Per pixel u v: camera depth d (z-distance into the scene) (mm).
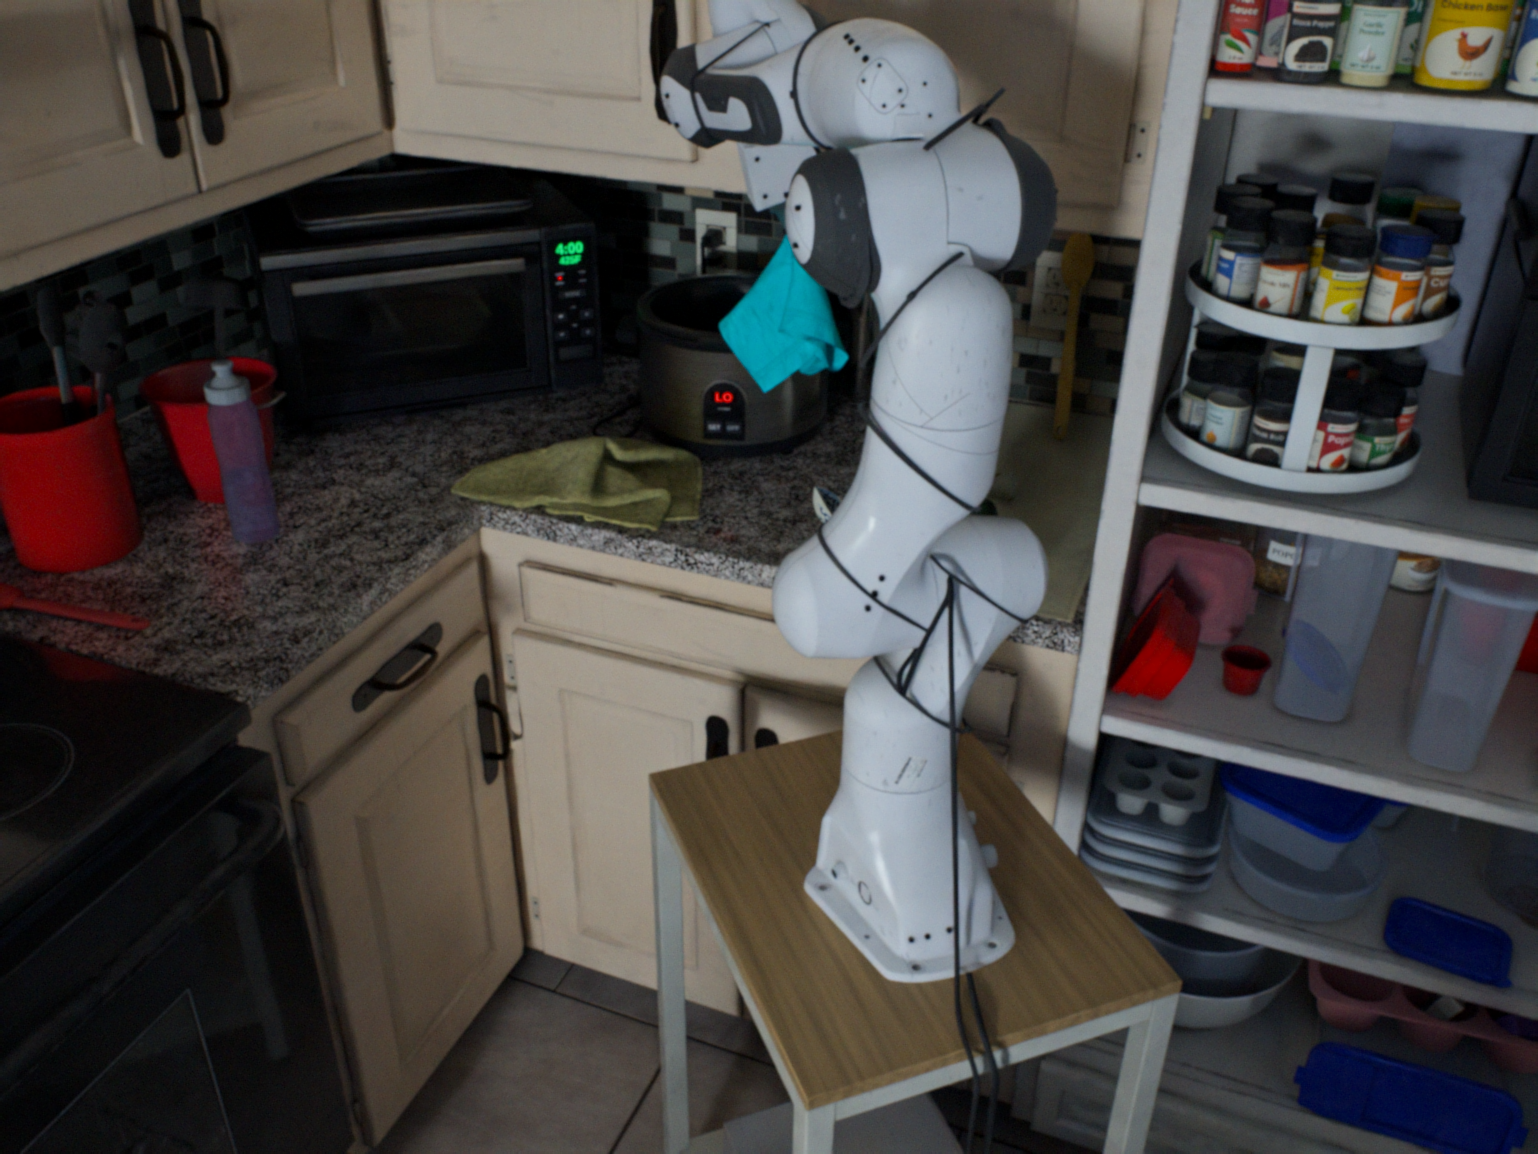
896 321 1039
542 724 1940
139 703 1367
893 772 1254
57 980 1185
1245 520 1403
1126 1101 1338
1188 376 1466
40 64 1385
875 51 1064
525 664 1897
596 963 2148
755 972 1259
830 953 1280
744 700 1790
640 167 1827
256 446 1672
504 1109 2037
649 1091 2069
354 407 1959
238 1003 1431
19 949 1158
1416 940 1610
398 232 1916
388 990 1830
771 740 1786
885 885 1262
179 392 1796
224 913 1380
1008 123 1604
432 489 1820
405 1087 1915
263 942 1450
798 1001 1229
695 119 1333
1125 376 1379
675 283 1991
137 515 1670
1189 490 1414
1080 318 2013
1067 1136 1894
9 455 1536
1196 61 1219
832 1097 1148
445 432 1981
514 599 1874
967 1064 1198
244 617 1537
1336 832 1583
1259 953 1765
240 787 1361
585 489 1743
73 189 1451
